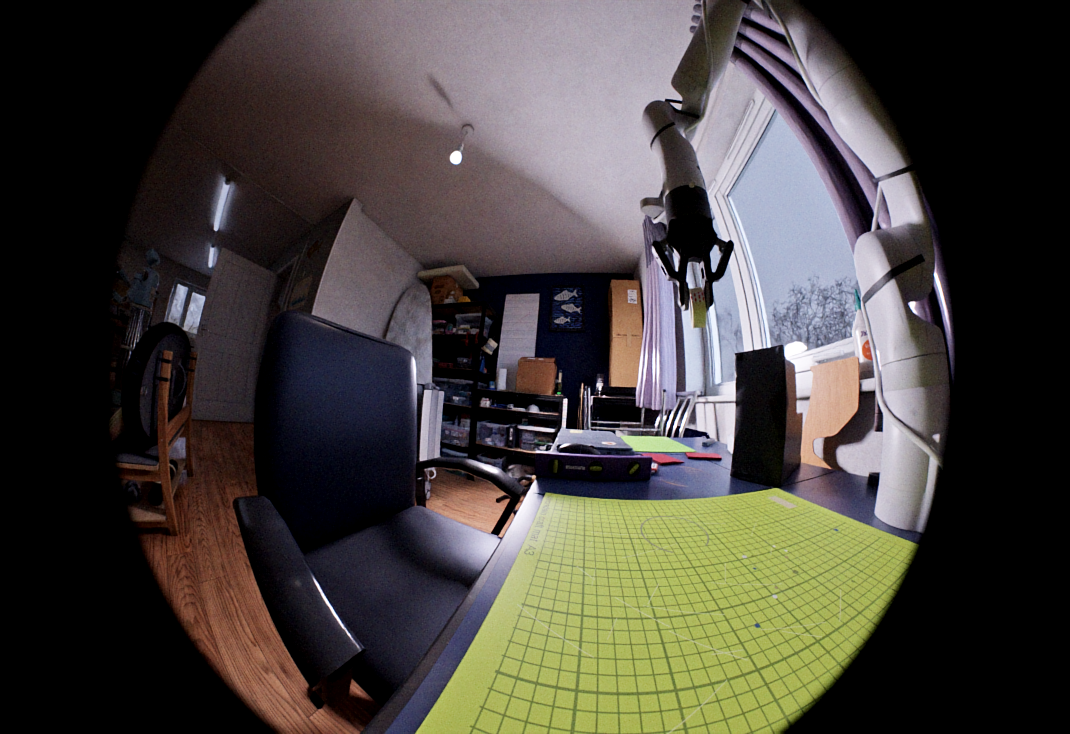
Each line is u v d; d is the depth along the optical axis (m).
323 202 1.362
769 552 0.090
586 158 1.190
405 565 0.290
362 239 1.699
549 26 0.439
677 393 1.125
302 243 1.654
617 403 1.420
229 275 1.106
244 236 1.317
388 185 1.381
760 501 0.175
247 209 0.998
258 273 1.502
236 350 1.303
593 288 2.608
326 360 0.347
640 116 0.816
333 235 1.372
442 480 1.874
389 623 0.162
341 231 1.377
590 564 0.140
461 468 0.547
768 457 0.226
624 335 2.104
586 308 2.585
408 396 0.578
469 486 1.850
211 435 0.744
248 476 0.707
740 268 0.764
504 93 0.798
